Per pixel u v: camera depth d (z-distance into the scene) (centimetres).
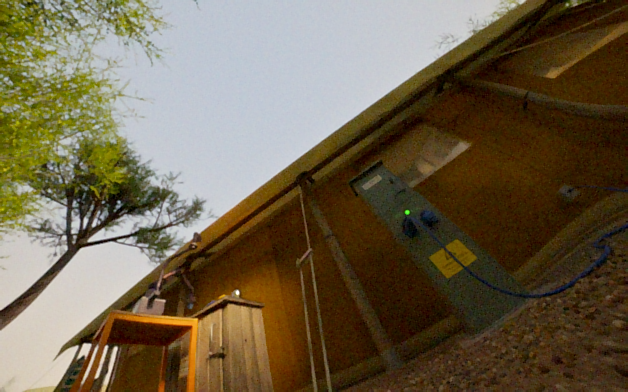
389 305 128.5
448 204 147.0
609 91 113.1
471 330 60.4
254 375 103.2
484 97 185.5
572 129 114.4
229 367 95.2
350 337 129.5
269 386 105.5
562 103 113.0
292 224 235.2
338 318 142.4
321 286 166.6
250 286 210.8
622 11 147.0
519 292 55.4
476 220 127.9
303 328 151.0
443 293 72.1
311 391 117.7
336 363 122.9
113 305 287.7
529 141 132.5
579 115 105.9
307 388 120.2
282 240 227.7
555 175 108.2
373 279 145.9
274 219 260.5
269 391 102.8
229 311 121.8
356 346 123.7
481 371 28.4
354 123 206.4
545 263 88.5
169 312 263.4
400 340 111.9
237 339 112.0
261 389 100.0
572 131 113.7
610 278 29.3
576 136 110.3
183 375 103.9
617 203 81.6
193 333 105.1
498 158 142.5
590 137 104.6
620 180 85.8
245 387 93.0
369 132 235.7
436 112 214.5
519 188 121.0
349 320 137.2
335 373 118.8
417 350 103.1
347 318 138.9
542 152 121.6
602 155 95.8
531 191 114.5
